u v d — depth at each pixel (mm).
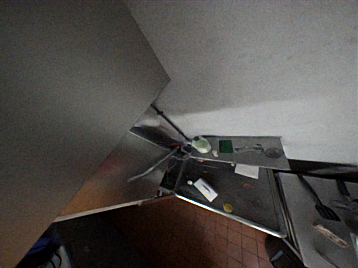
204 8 208
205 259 1211
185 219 1556
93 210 448
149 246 1517
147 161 735
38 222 125
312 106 368
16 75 112
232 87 366
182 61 318
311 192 673
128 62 231
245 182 927
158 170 845
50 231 1486
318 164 915
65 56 144
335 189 653
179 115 634
